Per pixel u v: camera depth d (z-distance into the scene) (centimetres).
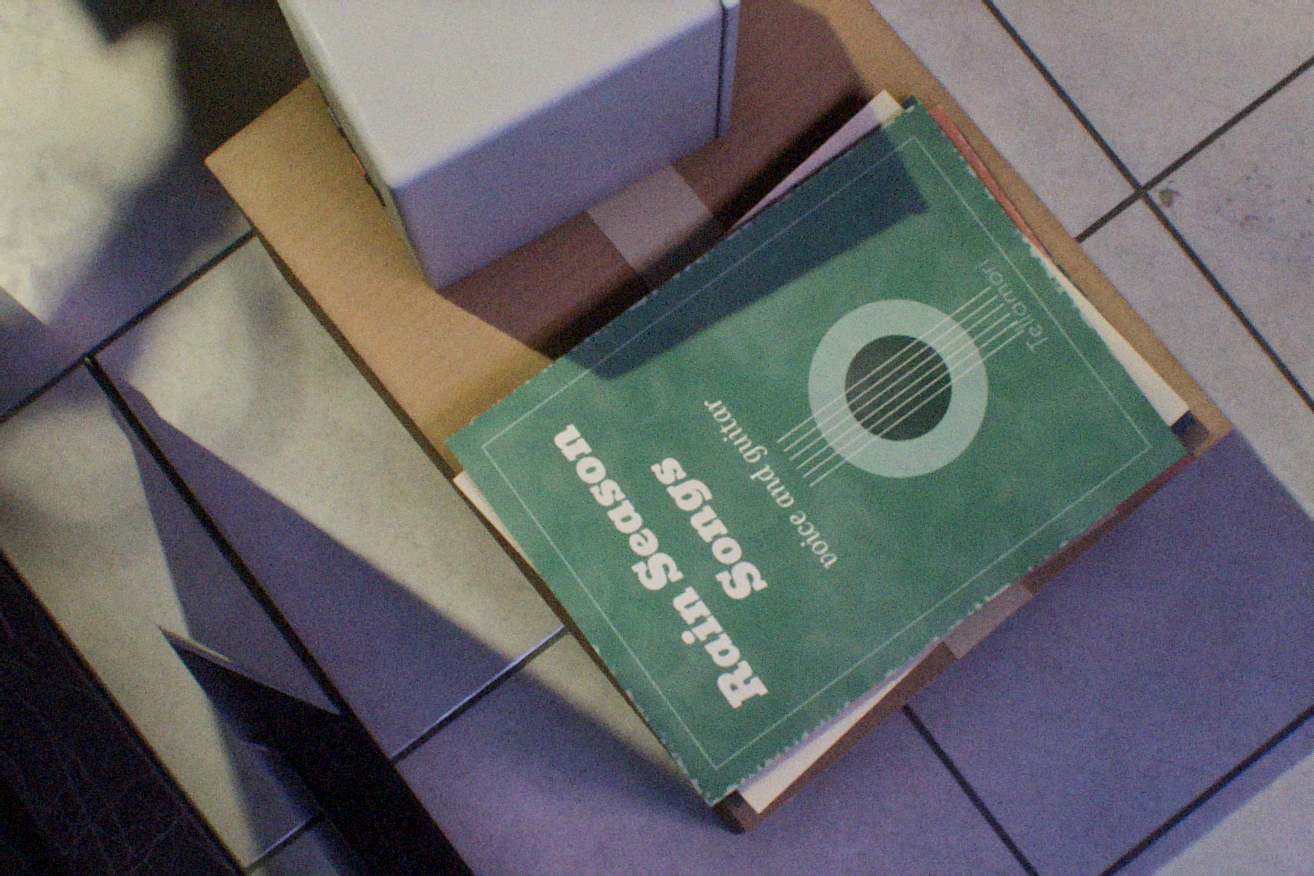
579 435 127.8
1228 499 158.0
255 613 139.5
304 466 158.4
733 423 127.9
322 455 158.5
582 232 132.9
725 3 113.0
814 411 128.0
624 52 112.6
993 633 156.7
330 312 132.3
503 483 127.5
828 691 125.9
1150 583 157.2
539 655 156.6
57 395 119.9
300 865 84.8
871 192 129.7
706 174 133.4
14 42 162.5
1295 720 156.1
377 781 149.9
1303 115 161.7
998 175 133.3
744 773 125.3
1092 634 156.7
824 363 128.4
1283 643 156.6
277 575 157.3
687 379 128.3
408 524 157.8
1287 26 162.6
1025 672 156.4
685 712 125.7
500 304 132.4
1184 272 160.2
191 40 162.5
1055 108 161.8
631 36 112.7
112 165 161.3
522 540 127.0
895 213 129.5
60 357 136.3
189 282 160.3
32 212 160.8
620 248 132.7
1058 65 162.2
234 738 92.2
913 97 133.0
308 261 132.7
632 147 125.8
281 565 157.4
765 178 133.3
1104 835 154.8
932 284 129.0
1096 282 132.5
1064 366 128.3
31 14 162.8
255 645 126.0
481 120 112.1
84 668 72.5
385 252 132.8
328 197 133.2
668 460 127.6
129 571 97.8
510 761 155.6
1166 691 156.2
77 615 77.2
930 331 128.6
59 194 161.0
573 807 155.2
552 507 127.3
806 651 126.2
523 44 112.6
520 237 130.5
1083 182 161.0
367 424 158.8
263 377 159.2
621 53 112.6
